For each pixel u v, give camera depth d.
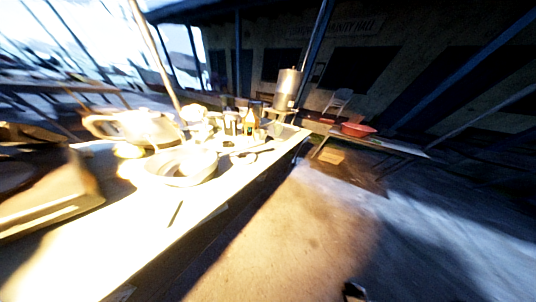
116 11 10.406
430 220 1.023
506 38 1.218
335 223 0.885
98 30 8.888
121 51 12.484
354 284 0.560
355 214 0.978
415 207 1.136
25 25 8.522
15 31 9.129
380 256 0.731
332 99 3.278
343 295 0.535
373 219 0.958
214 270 0.583
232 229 0.757
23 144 0.271
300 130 0.883
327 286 0.585
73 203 0.190
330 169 1.536
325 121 2.644
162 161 0.316
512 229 1.054
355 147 2.383
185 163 0.375
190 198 0.273
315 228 0.832
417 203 1.188
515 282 0.703
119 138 0.392
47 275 0.151
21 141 0.244
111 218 0.217
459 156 1.912
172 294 0.503
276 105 1.095
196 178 0.274
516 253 0.862
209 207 0.260
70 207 0.189
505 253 0.851
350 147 2.346
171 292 0.507
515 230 1.048
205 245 0.503
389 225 0.929
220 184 0.321
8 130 0.231
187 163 0.376
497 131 2.387
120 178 0.296
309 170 1.455
